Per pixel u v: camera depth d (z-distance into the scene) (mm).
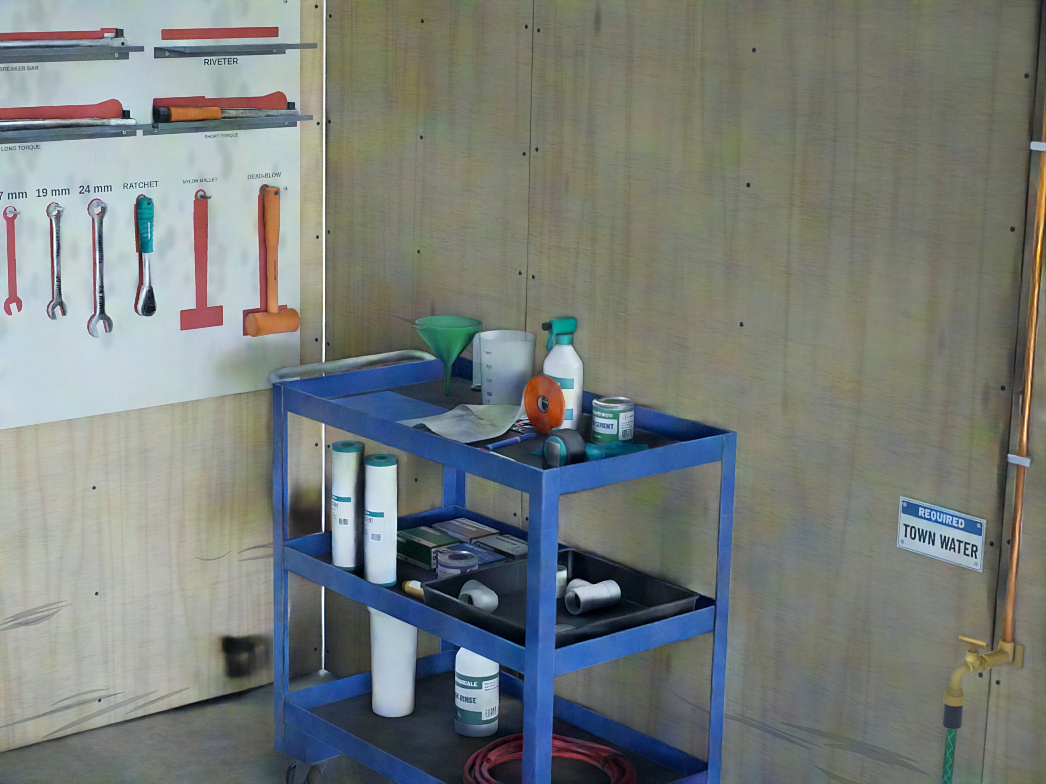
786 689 3814
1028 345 3277
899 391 3521
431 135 4403
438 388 4203
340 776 4385
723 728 3954
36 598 4436
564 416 3824
